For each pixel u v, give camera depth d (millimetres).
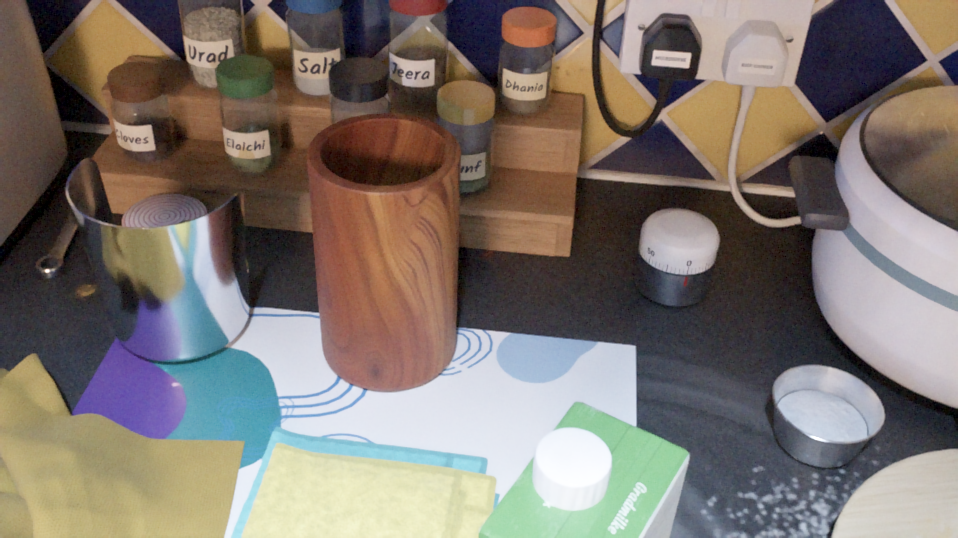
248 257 865
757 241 908
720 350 794
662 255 804
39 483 608
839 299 757
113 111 858
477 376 759
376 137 711
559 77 925
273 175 882
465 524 645
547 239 870
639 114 938
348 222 650
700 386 762
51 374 748
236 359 765
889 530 616
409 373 729
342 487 657
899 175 706
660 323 816
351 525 634
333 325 717
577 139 874
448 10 898
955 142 716
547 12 857
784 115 922
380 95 823
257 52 944
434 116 881
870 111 783
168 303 708
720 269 874
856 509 628
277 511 640
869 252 715
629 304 833
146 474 666
